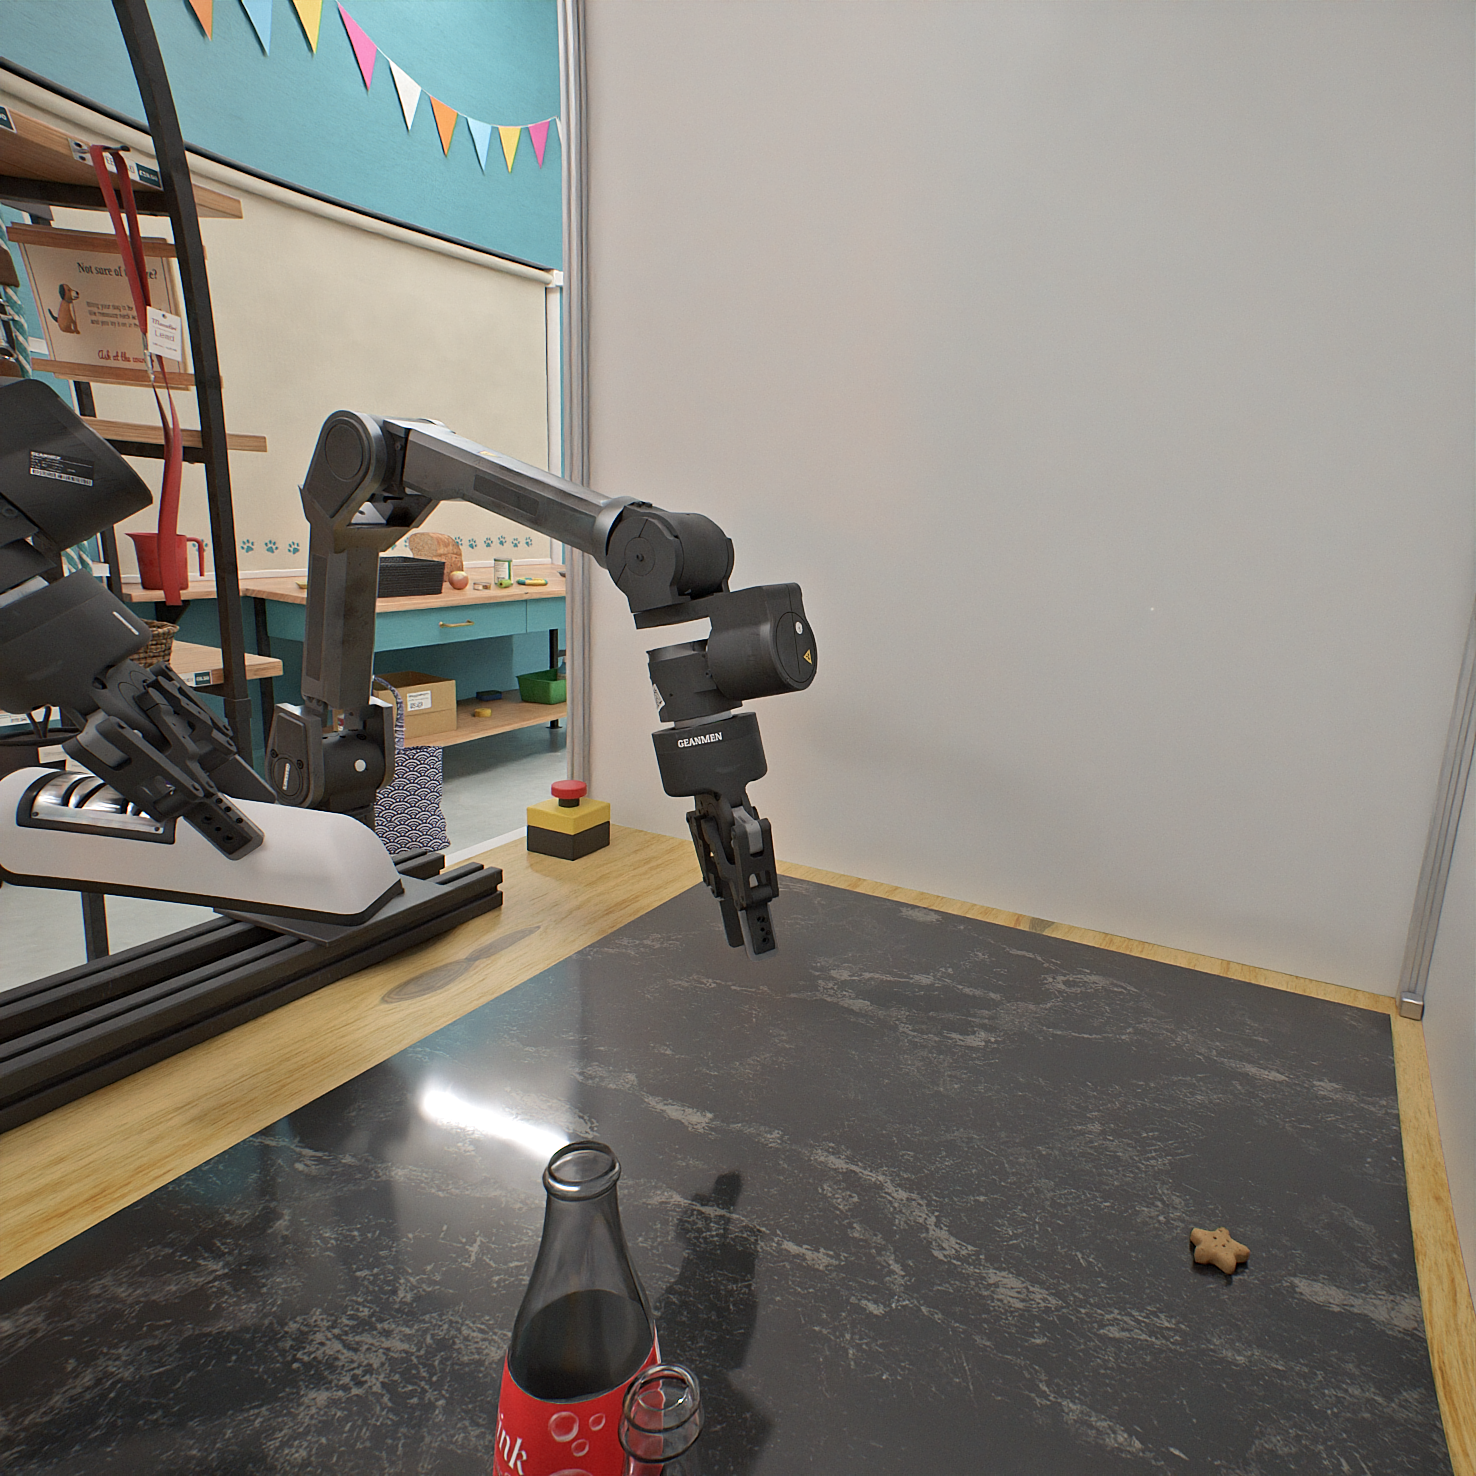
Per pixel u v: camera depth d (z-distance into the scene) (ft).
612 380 4.016
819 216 3.570
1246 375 3.134
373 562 2.885
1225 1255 2.052
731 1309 1.878
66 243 5.878
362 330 14.184
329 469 2.646
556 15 16.237
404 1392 1.688
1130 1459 1.647
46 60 11.019
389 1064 2.562
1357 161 2.930
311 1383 1.706
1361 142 2.920
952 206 3.387
